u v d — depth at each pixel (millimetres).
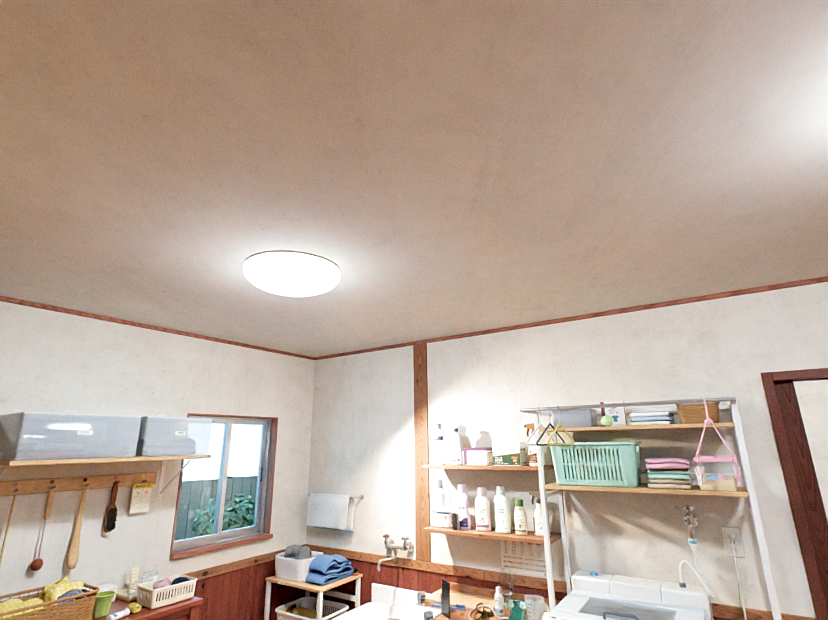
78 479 2273
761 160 1194
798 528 1921
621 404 1904
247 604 2918
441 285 2102
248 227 1515
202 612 2676
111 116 998
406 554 2913
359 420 3374
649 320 2439
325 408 3590
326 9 761
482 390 2882
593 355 2557
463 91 943
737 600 1986
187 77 896
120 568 2373
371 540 3080
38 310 2265
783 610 1900
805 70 904
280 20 779
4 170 1185
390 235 1590
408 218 1472
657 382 2351
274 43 824
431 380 3108
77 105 965
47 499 2144
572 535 2406
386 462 3157
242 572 2926
